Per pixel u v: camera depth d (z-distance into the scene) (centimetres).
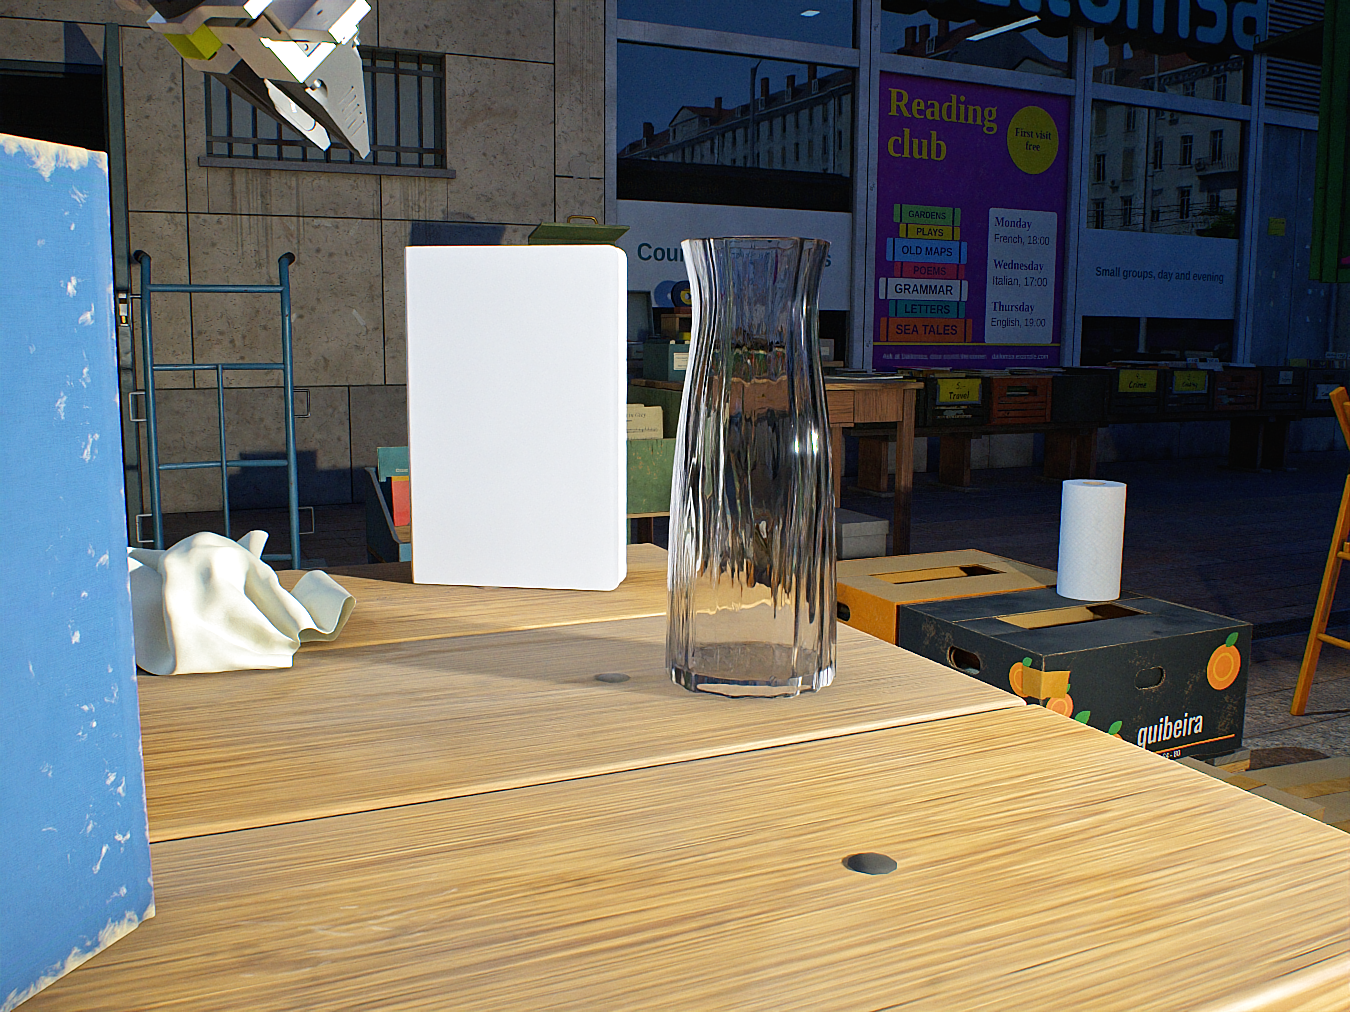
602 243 387.6
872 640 63.0
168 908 33.0
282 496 605.6
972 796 41.8
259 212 581.9
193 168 566.2
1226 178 903.9
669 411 353.8
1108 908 33.5
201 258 573.5
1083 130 818.0
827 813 40.3
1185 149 901.5
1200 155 888.9
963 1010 28.4
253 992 28.9
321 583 62.6
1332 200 357.6
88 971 29.6
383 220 608.0
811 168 1144.5
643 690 54.0
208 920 32.4
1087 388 694.2
